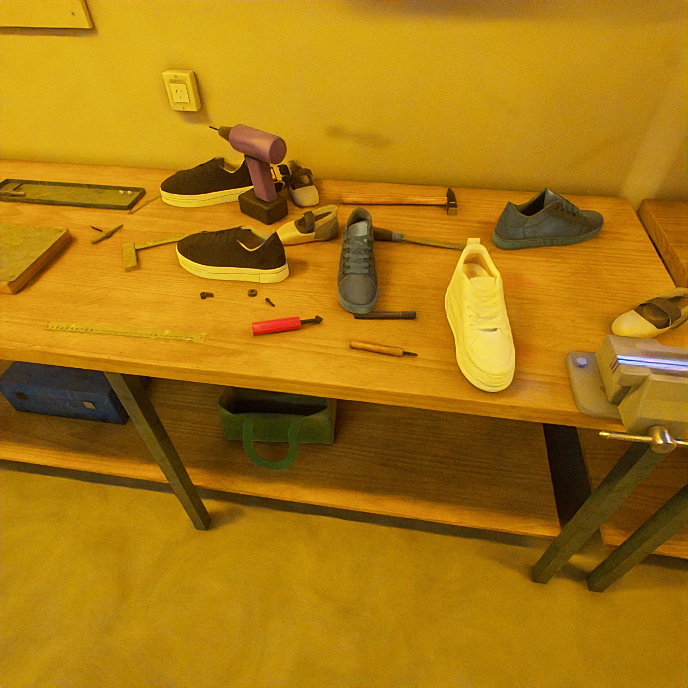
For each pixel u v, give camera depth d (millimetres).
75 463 1496
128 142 1330
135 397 1011
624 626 1314
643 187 1197
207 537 1504
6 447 1541
